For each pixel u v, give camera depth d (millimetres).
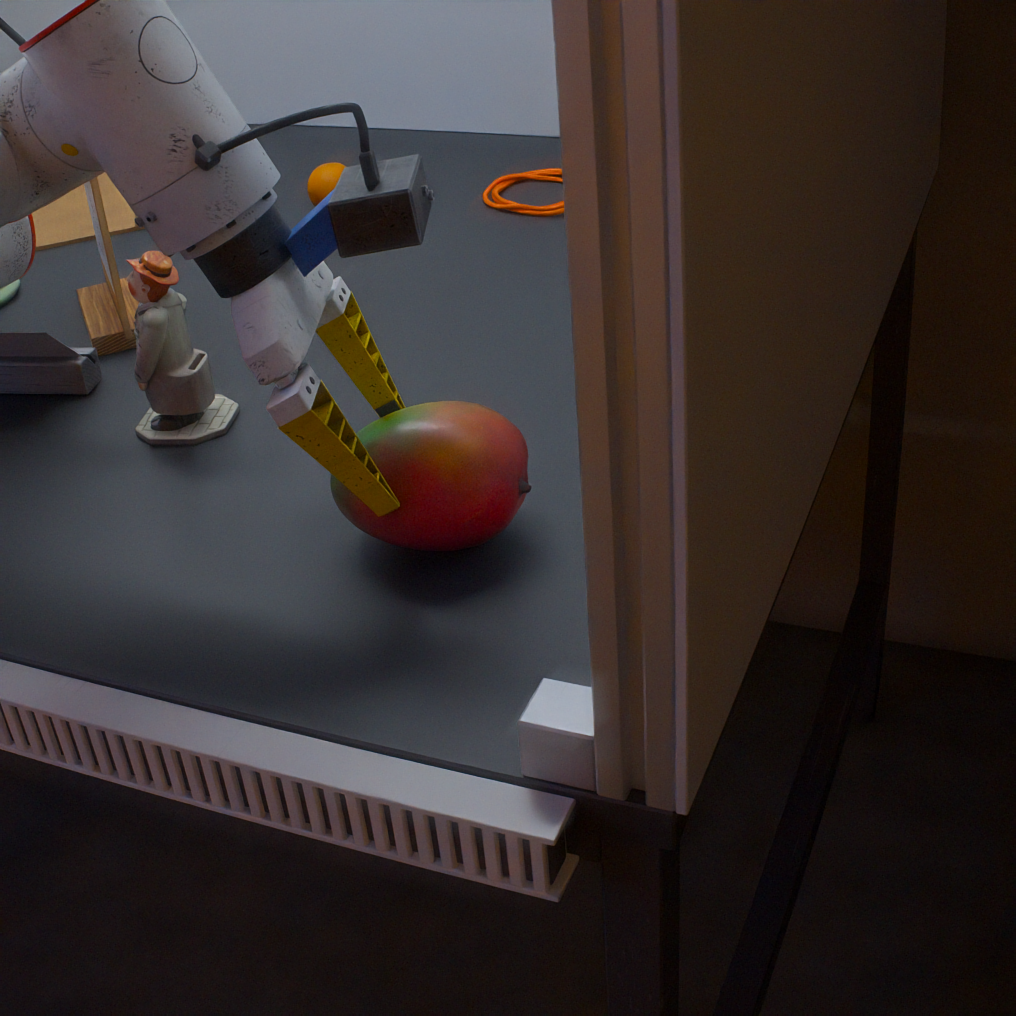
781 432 736
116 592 852
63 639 815
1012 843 1528
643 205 500
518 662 765
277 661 782
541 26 1451
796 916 1475
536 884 679
